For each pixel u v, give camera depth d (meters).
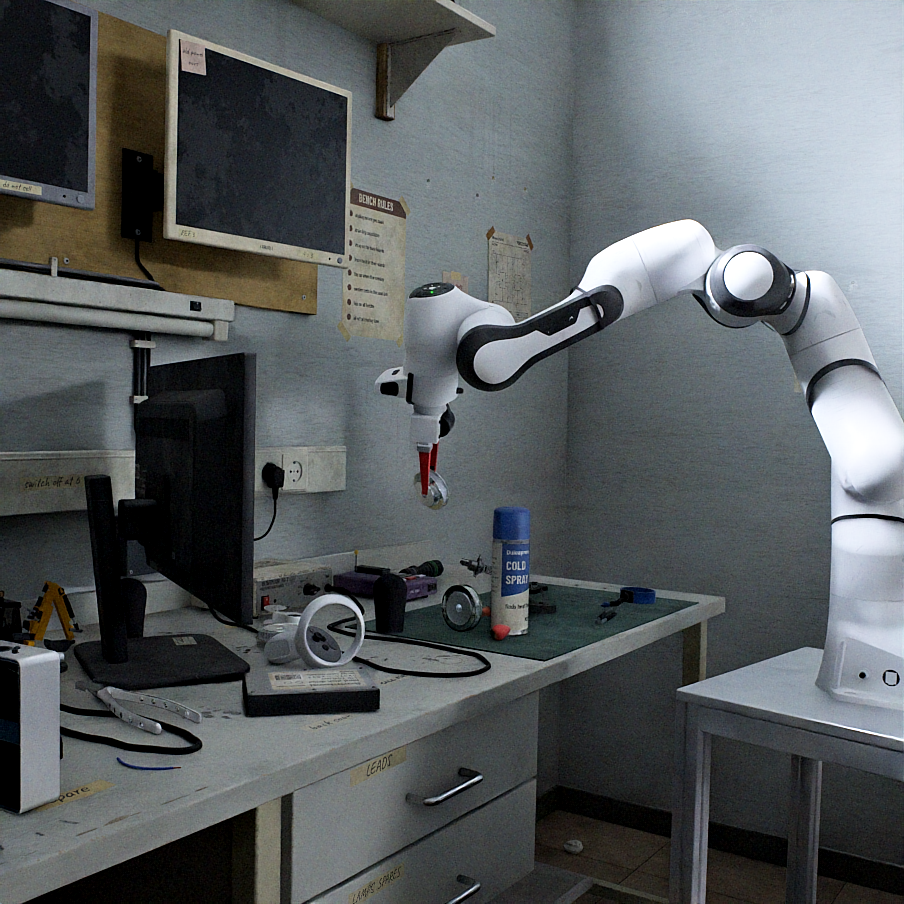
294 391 2.021
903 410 2.447
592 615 1.757
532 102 2.727
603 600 1.904
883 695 1.473
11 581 1.532
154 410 1.387
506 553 1.577
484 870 1.340
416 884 1.214
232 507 1.180
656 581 2.807
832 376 1.500
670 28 2.750
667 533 2.787
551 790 2.941
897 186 2.443
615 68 2.842
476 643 1.522
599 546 2.900
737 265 1.472
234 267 1.853
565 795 2.962
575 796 2.944
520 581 1.581
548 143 2.805
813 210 2.554
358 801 1.118
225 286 1.837
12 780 0.844
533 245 2.760
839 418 1.490
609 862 2.629
